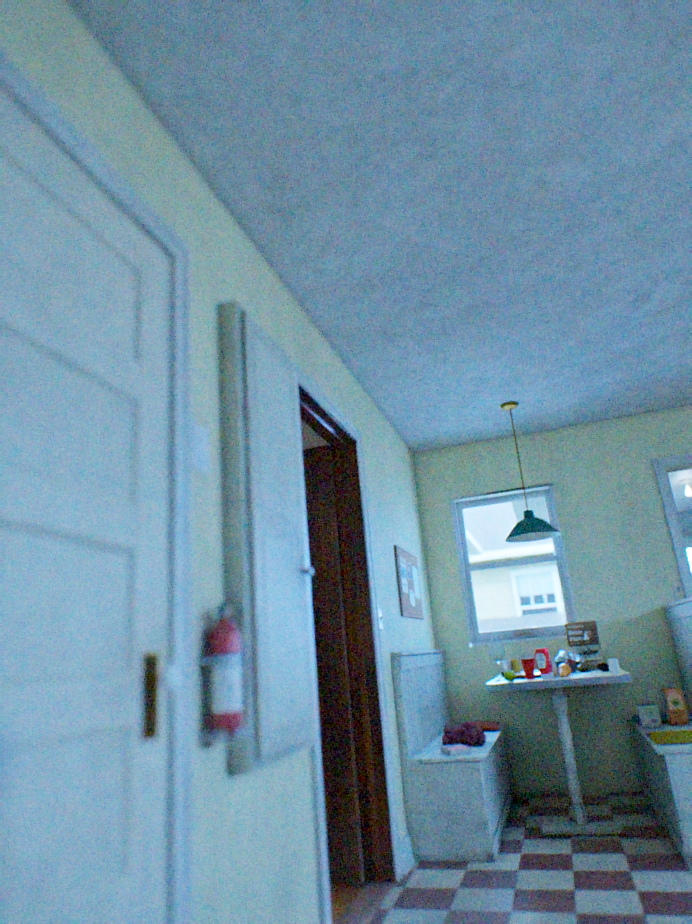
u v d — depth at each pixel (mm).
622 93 1840
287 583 1908
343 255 2468
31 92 1264
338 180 2080
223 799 1528
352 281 2643
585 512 4457
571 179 2166
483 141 1971
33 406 1164
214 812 1482
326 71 1692
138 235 1593
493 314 3002
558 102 1852
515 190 2195
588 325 3186
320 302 2777
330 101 1784
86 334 1328
